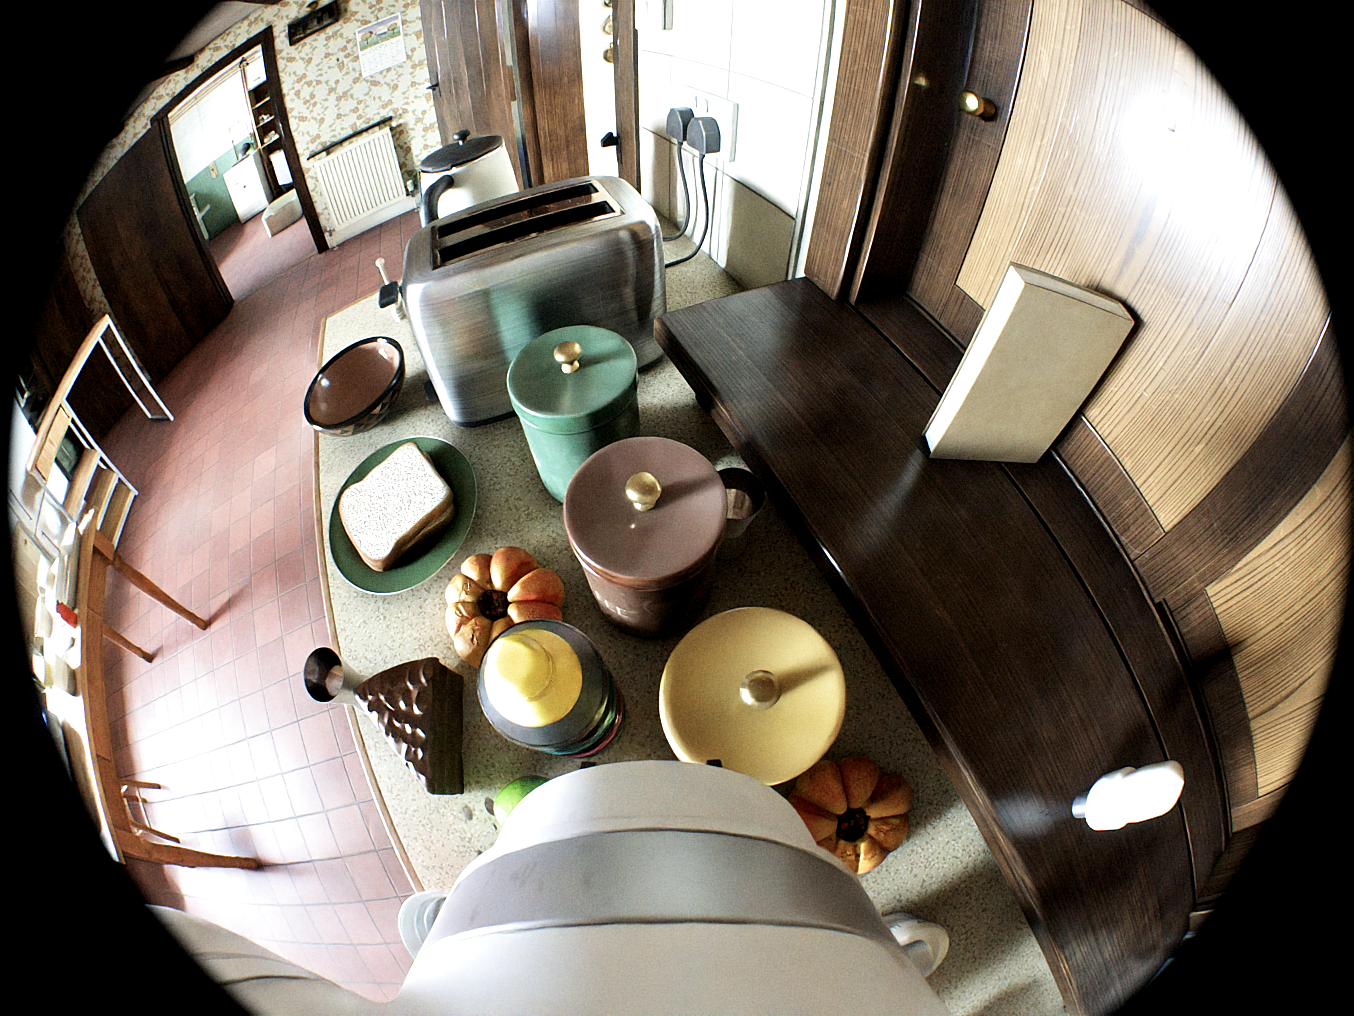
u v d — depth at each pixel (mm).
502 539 453
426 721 302
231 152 2830
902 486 371
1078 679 280
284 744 1040
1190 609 269
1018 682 285
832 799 303
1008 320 257
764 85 401
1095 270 274
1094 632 299
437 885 279
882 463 382
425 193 453
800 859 55
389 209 2640
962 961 227
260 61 2050
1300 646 102
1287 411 115
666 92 561
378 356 531
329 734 1090
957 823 312
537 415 358
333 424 447
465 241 401
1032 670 289
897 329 472
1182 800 190
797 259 532
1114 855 187
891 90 284
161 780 771
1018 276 239
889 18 220
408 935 181
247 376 1908
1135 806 151
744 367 432
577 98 1323
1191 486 244
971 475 378
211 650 1152
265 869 762
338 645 387
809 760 238
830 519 355
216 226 3461
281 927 637
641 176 768
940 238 420
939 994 208
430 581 428
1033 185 287
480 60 1126
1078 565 332
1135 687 268
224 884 638
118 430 1785
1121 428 310
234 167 2783
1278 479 137
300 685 1156
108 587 1160
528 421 371
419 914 201
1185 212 154
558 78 1222
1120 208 216
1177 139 118
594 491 324
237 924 542
